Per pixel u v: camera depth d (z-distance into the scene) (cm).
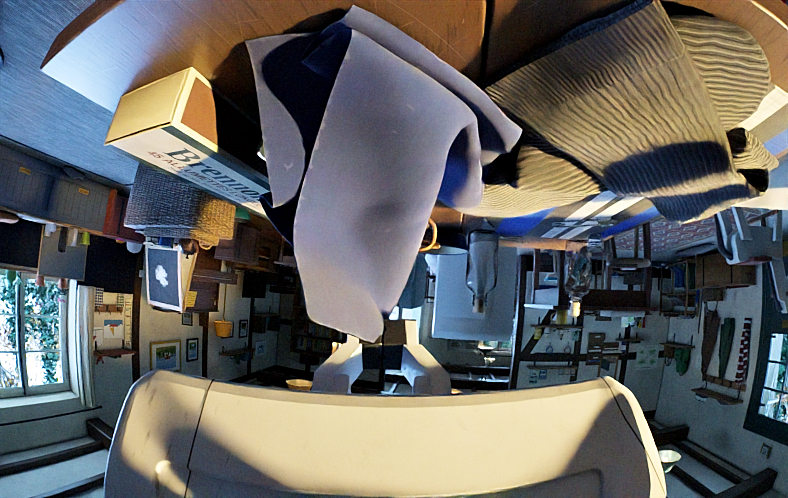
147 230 176.1
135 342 325.6
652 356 415.2
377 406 10.6
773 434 123.8
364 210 14.8
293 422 9.9
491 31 9.7
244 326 579.8
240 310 569.6
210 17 9.0
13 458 111.6
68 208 198.0
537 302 254.9
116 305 292.4
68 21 50.3
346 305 13.9
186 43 10.3
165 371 11.0
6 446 111.8
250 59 12.0
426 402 10.7
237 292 559.5
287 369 697.9
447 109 11.7
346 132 12.6
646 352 418.9
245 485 8.0
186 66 11.9
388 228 14.9
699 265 308.8
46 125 110.0
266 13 9.3
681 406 328.9
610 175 16.9
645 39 6.6
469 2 8.4
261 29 10.1
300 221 14.2
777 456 103.3
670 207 18.7
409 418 10.2
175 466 8.0
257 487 8.0
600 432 9.0
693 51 6.2
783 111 5.8
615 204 24.9
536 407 10.3
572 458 8.4
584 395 10.4
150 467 7.5
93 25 7.4
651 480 6.5
